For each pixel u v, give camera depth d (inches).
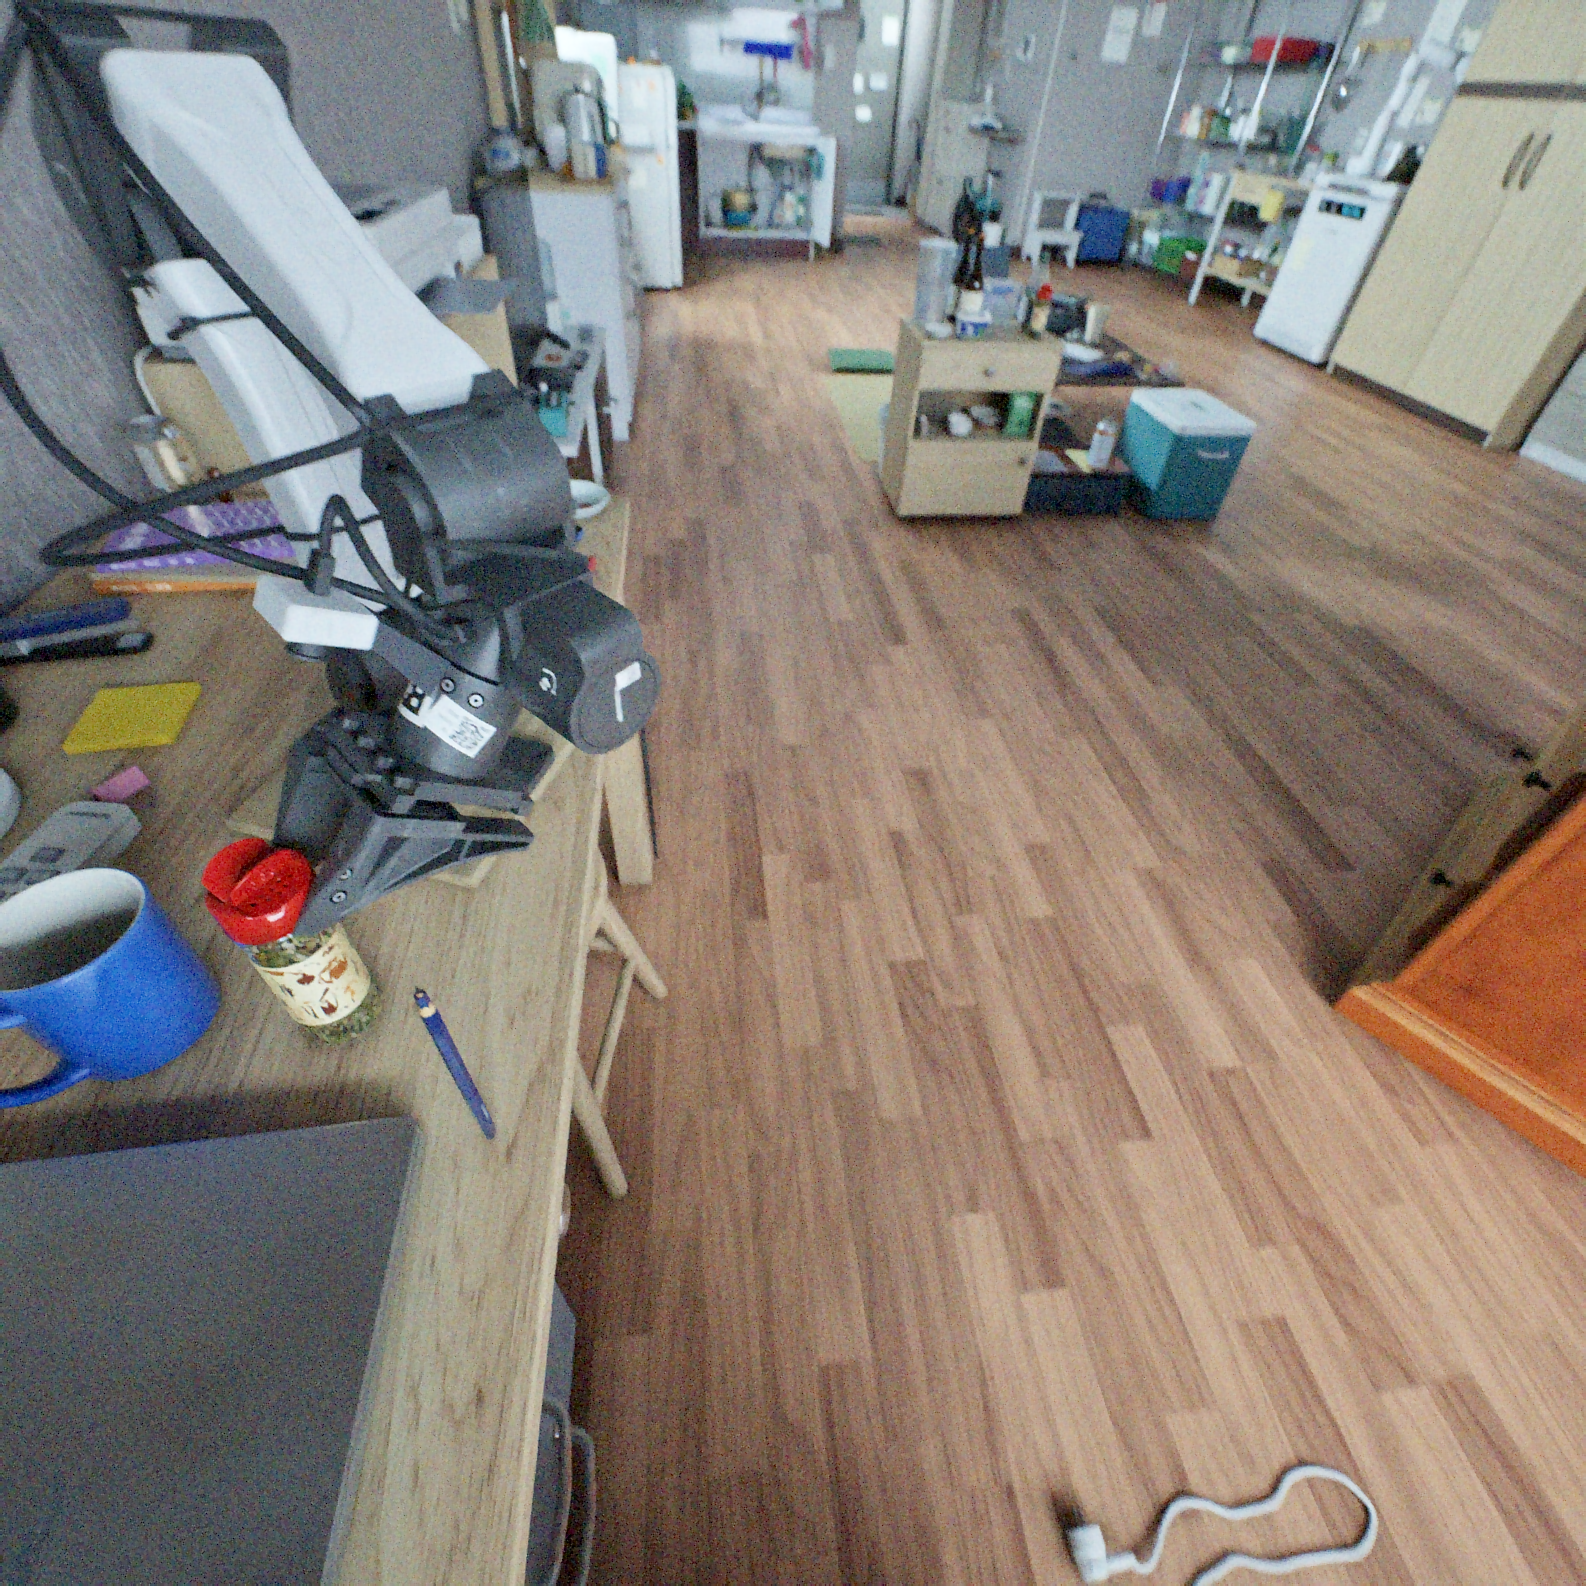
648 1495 33.11
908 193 360.37
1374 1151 45.41
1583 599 98.88
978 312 93.08
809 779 67.12
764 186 251.43
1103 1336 38.07
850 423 135.89
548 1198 15.57
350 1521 11.96
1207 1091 47.69
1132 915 57.63
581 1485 33.25
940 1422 35.35
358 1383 12.73
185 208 13.69
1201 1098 47.34
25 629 27.08
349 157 64.80
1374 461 133.86
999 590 93.72
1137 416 112.64
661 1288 38.73
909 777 67.90
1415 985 48.92
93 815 21.69
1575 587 101.31
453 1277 14.49
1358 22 189.81
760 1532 32.43
